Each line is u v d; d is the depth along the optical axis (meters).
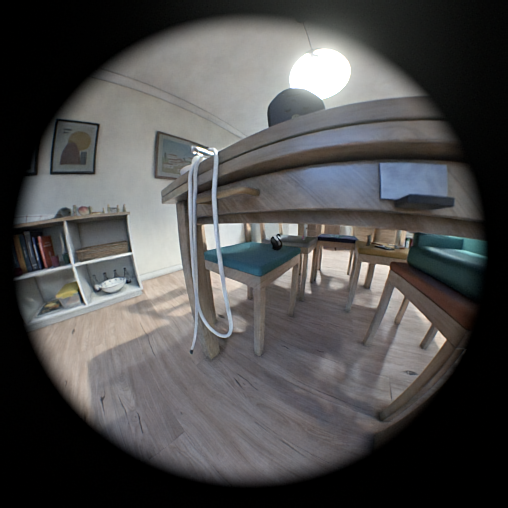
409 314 0.591
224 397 0.352
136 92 0.796
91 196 0.819
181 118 1.332
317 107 0.128
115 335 0.548
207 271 0.703
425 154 0.061
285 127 0.122
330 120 0.092
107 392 0.254
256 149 0.155
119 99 0.704
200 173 0.234
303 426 0.236
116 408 0.215
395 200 0.090
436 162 0.057
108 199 0.957
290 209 0.172
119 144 0.895
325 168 0.131
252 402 0.336
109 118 0.718
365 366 0.390
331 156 0.119
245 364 0.503
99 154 0.775
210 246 2.131
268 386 0.396
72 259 0.571
